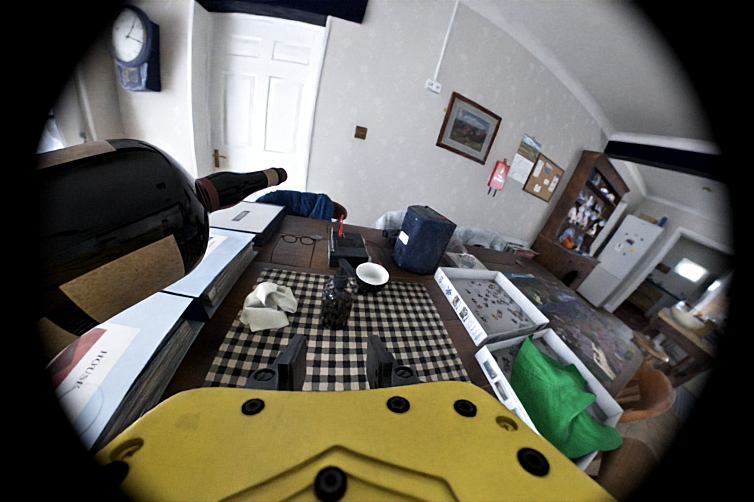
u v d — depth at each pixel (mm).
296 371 78
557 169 1497
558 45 774
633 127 1021
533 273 1008
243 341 296
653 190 1730
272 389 54
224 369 241
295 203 886
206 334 277
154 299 225
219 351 262
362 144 1197
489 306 595
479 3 721
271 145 1233
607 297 2294
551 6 547
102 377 111
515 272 939
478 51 916
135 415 121
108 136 647
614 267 2196
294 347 86
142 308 203
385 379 77
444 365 365
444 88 1049
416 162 1323
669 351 1289
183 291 263
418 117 1144
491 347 402
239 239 461
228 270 375
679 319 771
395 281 602
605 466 167
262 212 666
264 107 1074
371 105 1064
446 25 815
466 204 1586
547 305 696
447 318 504
